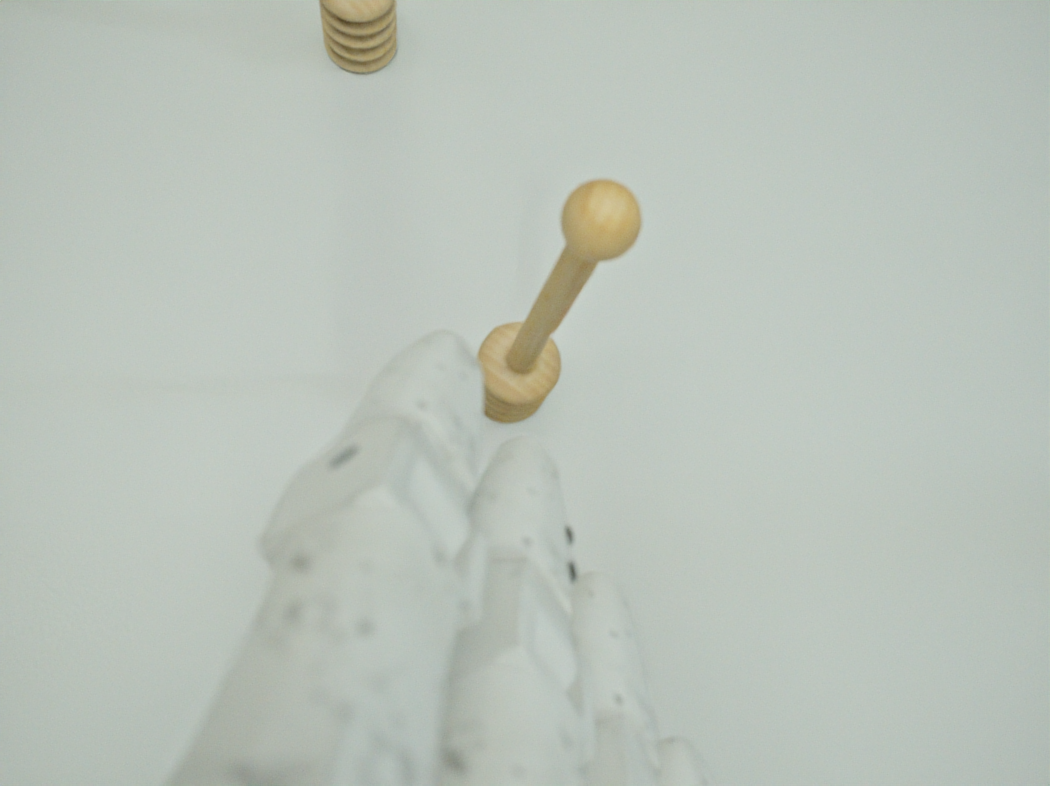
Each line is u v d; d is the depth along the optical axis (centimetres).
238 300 22.5
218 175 23.2
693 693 22.0
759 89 26.5
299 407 22.1
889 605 23.4
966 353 25.5
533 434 22.9
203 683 20.3
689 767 11.0
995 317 25.9
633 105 25.7
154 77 23.5
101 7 23.8
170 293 22.3
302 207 23.4
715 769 21.7
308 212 23.4
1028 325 26.0
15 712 19.6
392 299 23.2
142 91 23.4
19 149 22.5
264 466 21.7
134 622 20.4
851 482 24.0
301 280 22.9
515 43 25.5
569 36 25.8
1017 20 28.6
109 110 23.1
